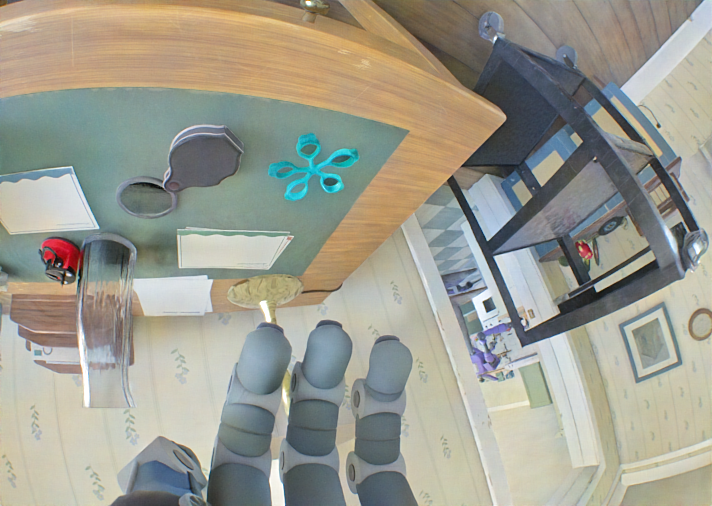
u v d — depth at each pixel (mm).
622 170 486
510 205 1726
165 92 162
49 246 216
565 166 659
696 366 790
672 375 930
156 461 70
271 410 122
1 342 284
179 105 177
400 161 323
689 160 820
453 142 313
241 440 106
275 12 200
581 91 1196
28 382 298
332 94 219
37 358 287
